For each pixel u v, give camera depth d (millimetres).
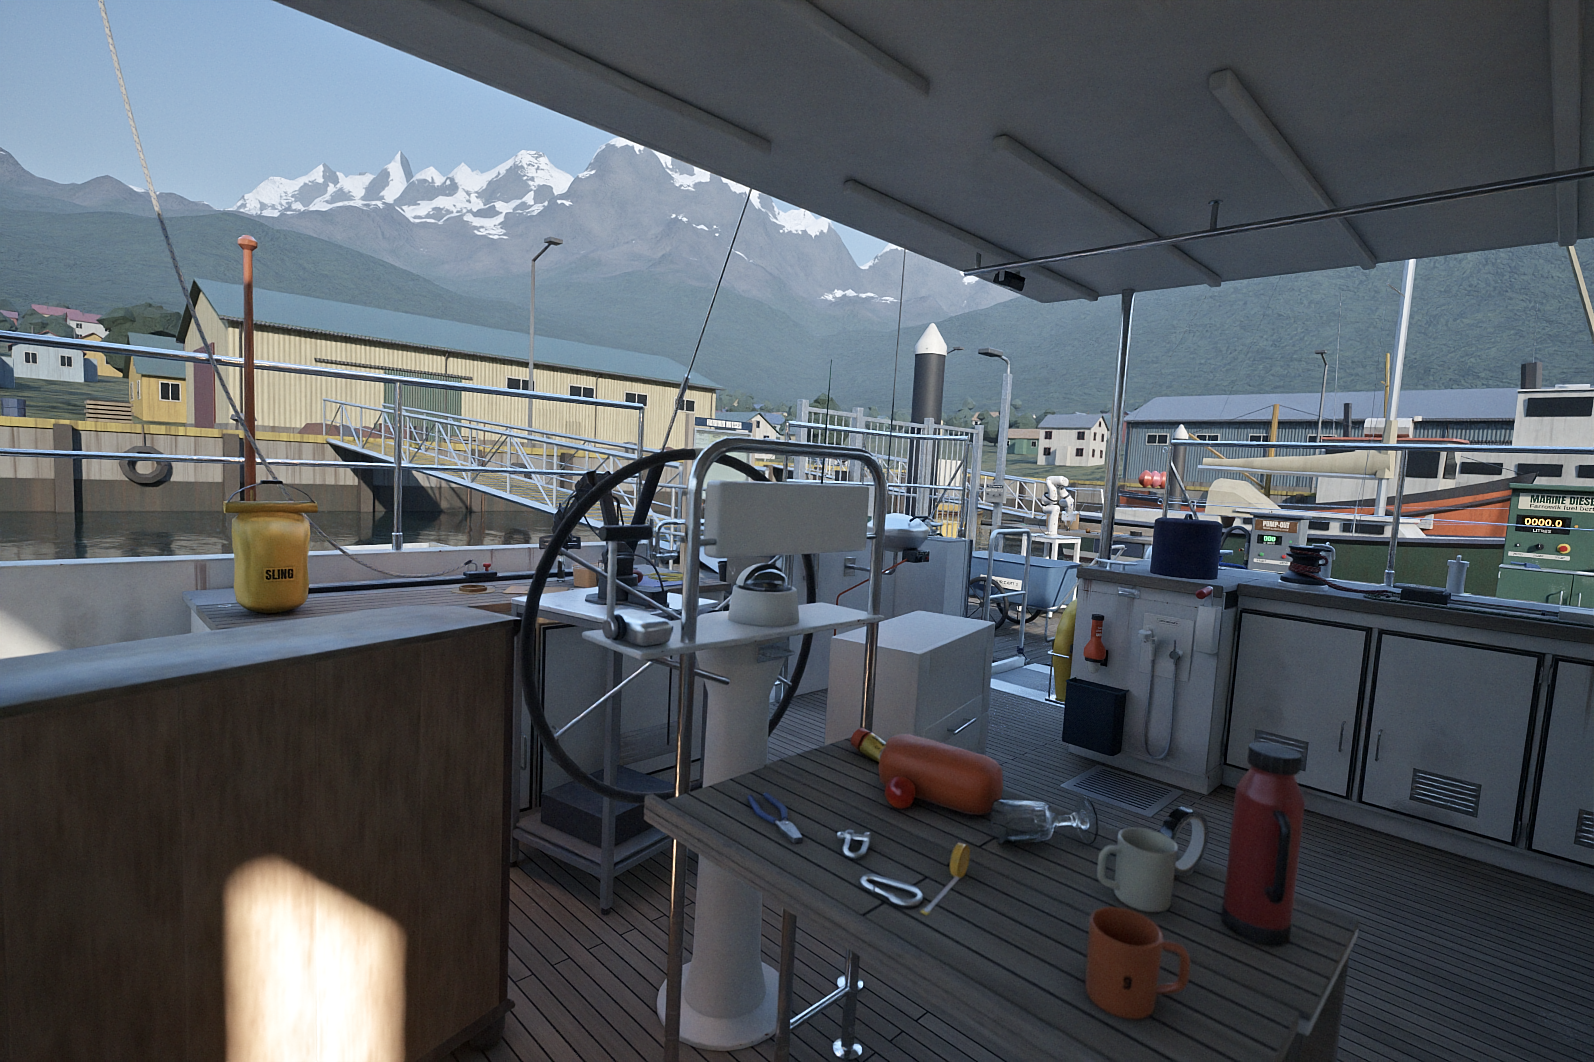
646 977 2038
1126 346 3725
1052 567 6436
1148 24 1580
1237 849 1085
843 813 1401
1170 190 2453
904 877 1193
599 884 2469
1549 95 1767
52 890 1060
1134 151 2182
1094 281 3604
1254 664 3429
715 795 1452
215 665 1228
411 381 2971
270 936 1312
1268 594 3369
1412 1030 1994
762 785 1506
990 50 1707
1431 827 3024
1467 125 1928
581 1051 1772
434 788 1559
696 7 1606
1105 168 2310
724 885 1853
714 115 2100
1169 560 3593
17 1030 1042
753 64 1822
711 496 1572
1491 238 2733
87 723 1076
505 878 1737
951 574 4969
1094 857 1286
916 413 10439
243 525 2140
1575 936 2475
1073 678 3797
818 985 2043
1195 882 1223
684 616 1531
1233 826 1099
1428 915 2553
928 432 8679
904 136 2166
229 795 1238
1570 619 2797
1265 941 1062
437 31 1753
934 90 1898
